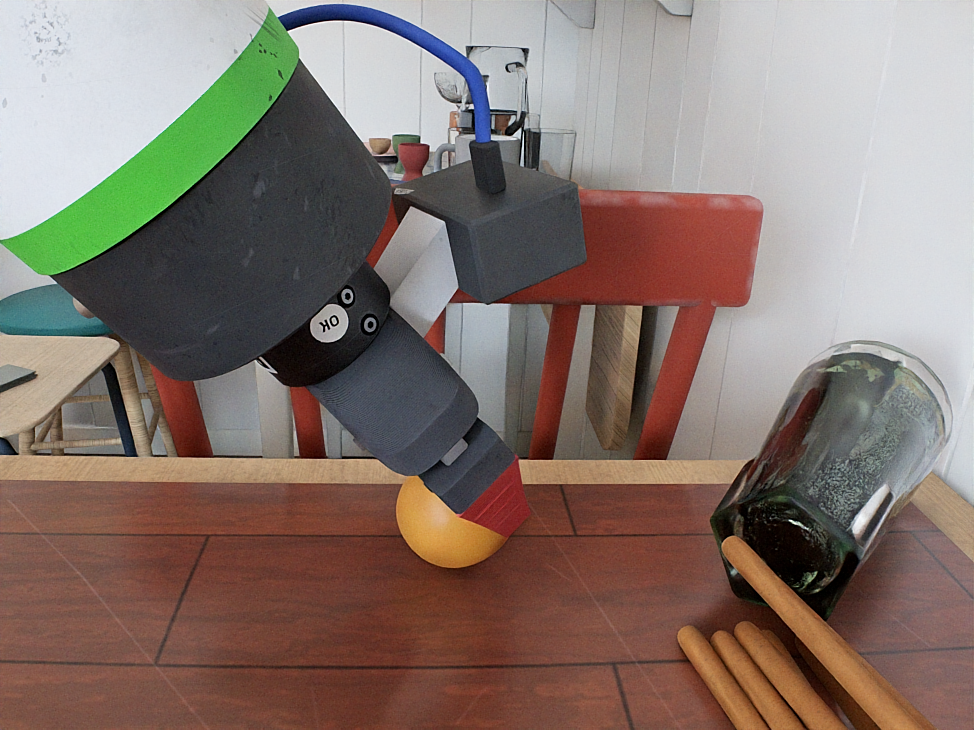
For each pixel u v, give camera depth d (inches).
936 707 11.16
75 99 7.01
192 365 9.24
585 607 13.09
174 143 7.56
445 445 10.19
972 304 17.45
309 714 10.70
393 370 10.35
